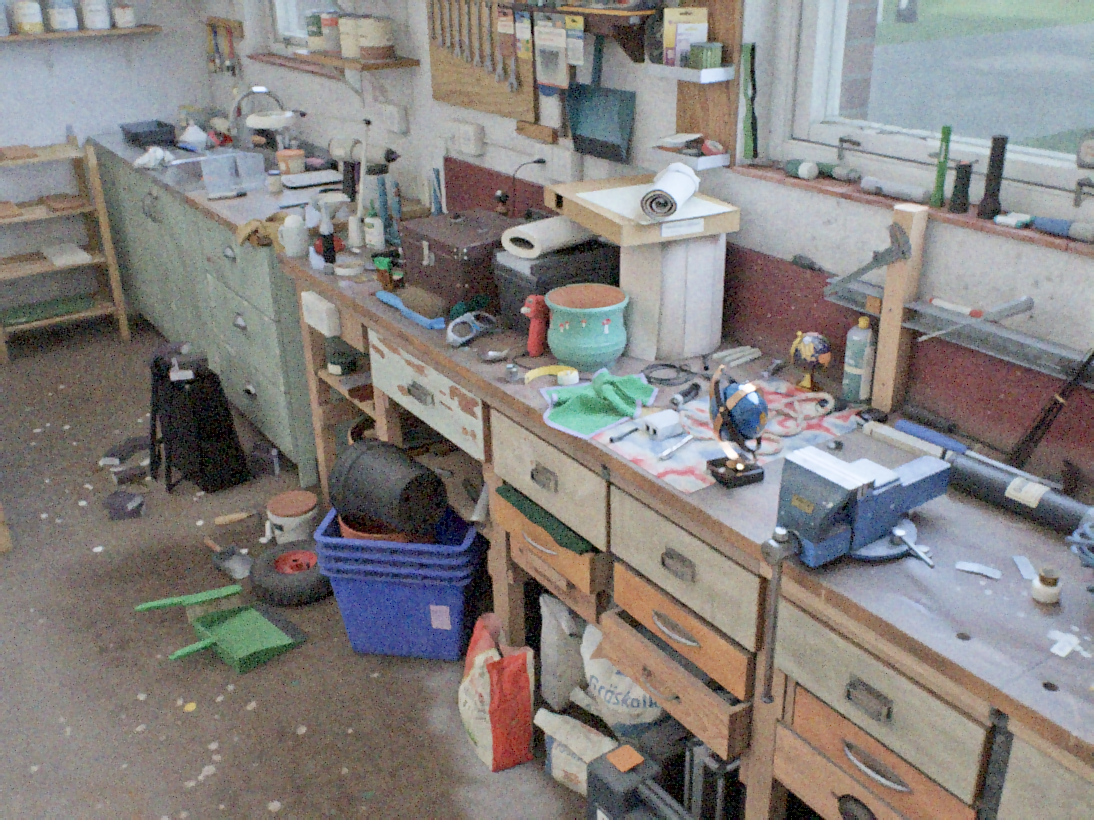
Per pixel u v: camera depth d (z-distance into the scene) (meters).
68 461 3.855
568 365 2.269
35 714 2.600
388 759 2.437
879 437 1.935
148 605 2.888
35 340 5.025
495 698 2.324
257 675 2.722
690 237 2.199
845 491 1.472
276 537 3.296
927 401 2.007
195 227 3.877
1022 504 1.649
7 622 2.953
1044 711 1.266
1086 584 1.505
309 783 2.372
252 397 3.807
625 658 2.008
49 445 3.980
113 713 2.598
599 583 2.082
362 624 2.740
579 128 2.703
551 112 2.837
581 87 2.616
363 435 3.345
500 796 2.327
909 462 1.855
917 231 1.901
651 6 2.343
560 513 2.121
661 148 2.373
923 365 1.994
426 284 2.652
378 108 3.610
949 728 1.407
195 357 3.515
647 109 2.507
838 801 1.656
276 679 2.706
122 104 4.994
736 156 2.300
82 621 2.951
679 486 1.788
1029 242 1.753
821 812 1.710
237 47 4.733
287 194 3.743
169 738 2.514
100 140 4.819
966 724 1.380
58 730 2.546
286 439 3.588
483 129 3.142
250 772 2.407
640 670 1.973
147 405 4.304
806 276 2.186
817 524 1.492
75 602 3.036
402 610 2.692
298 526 3.235
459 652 2.744
